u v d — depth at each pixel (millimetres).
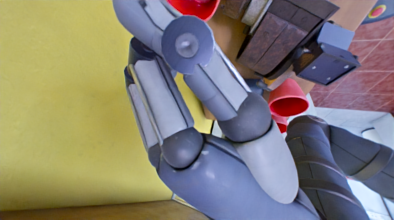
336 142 227
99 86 162
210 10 216
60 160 128
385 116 1080
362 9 195
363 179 190
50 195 121
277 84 263
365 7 192
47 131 117
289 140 233
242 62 265
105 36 161
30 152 106
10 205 96
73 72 133
